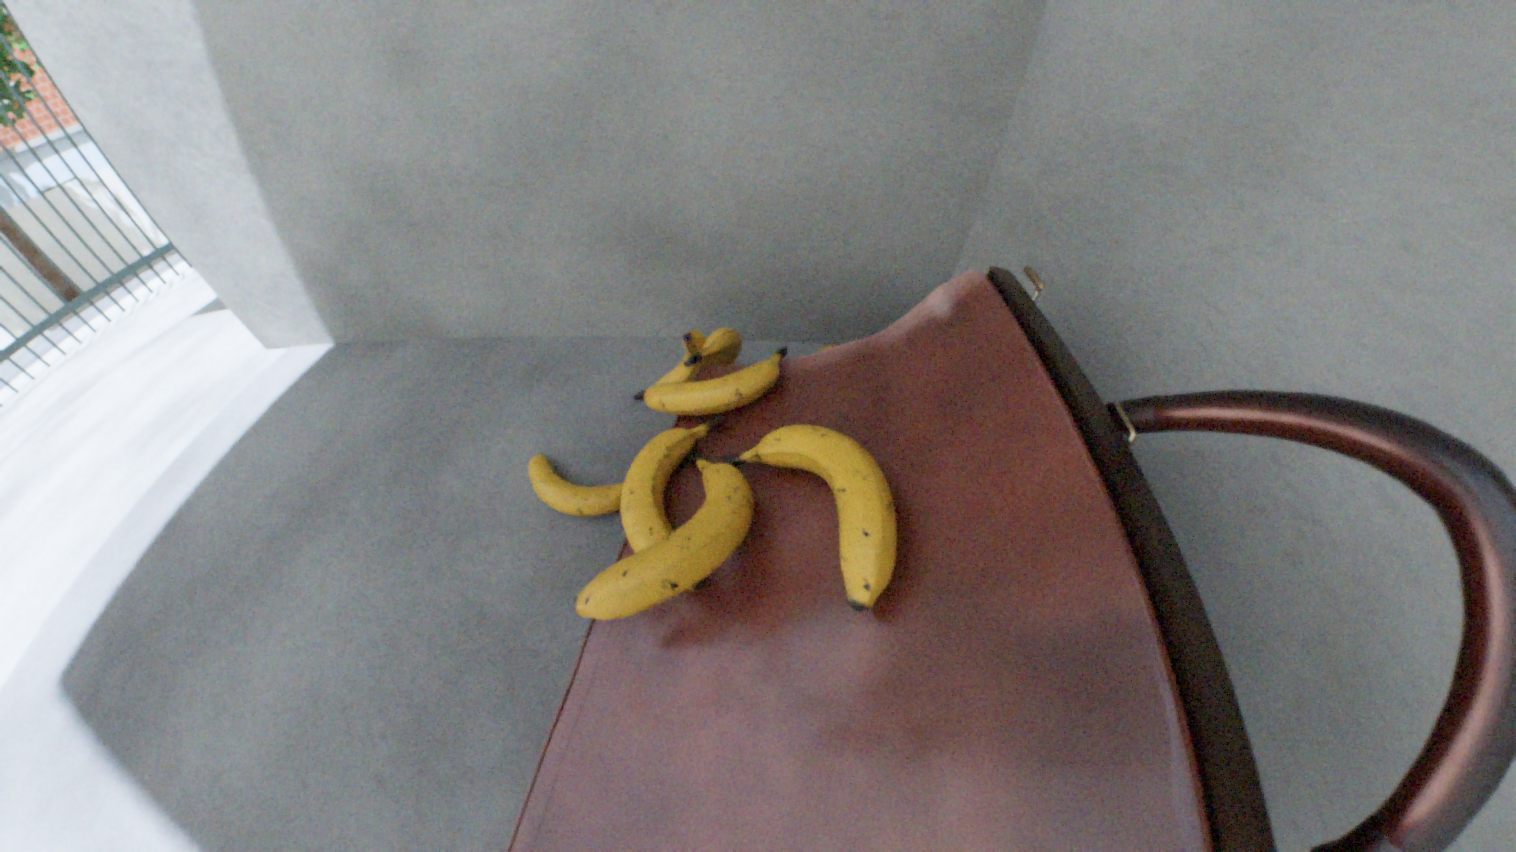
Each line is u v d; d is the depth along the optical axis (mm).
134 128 251
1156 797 60
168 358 723
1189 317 168
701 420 360
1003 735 106
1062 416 152
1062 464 143
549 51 311
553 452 462
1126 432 141
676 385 350
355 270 527
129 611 242
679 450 308
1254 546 124
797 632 200
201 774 166
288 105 305
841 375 331
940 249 469
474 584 341
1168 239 177
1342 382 86
